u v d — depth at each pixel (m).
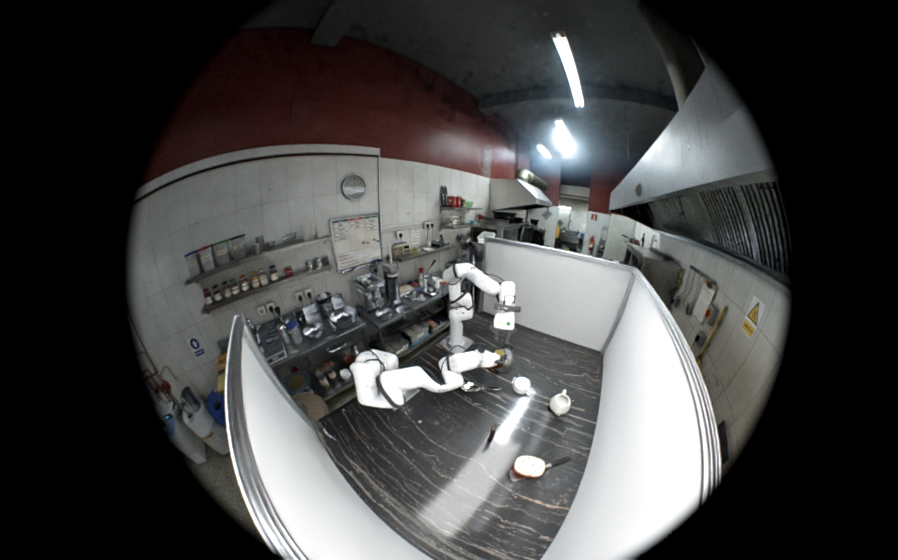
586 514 0.202
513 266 1.588
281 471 0.140
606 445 0.461
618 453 0.343
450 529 0.296
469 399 0.980
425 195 2.463
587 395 0.907
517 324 1.703
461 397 0.994
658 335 0.485
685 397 0.193
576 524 0.187
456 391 1.035
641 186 0.697
